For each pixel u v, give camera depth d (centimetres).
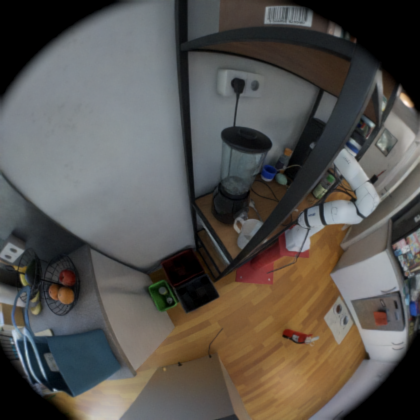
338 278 112.9
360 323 72.2
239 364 85.7
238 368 83.3
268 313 111.0
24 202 18.7
